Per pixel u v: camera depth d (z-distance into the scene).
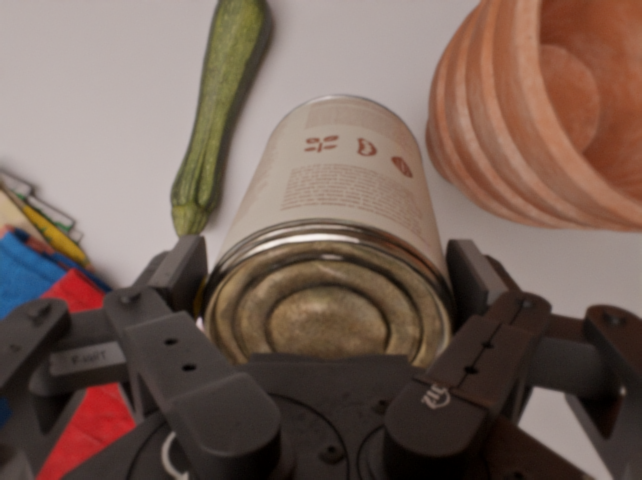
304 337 0.145
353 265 0.129
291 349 0.148
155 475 0.069
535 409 0.380
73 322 0.112
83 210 0.349
